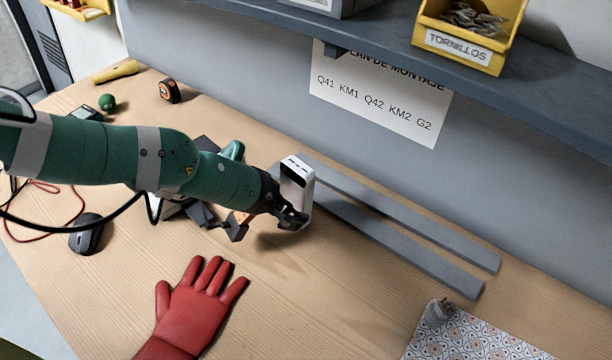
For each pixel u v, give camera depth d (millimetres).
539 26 450
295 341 539
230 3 470
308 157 842
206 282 596
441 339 544
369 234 690
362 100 705
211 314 551
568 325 556
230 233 621
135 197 344
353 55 657
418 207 763
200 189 461
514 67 370
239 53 847
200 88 1038
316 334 550
